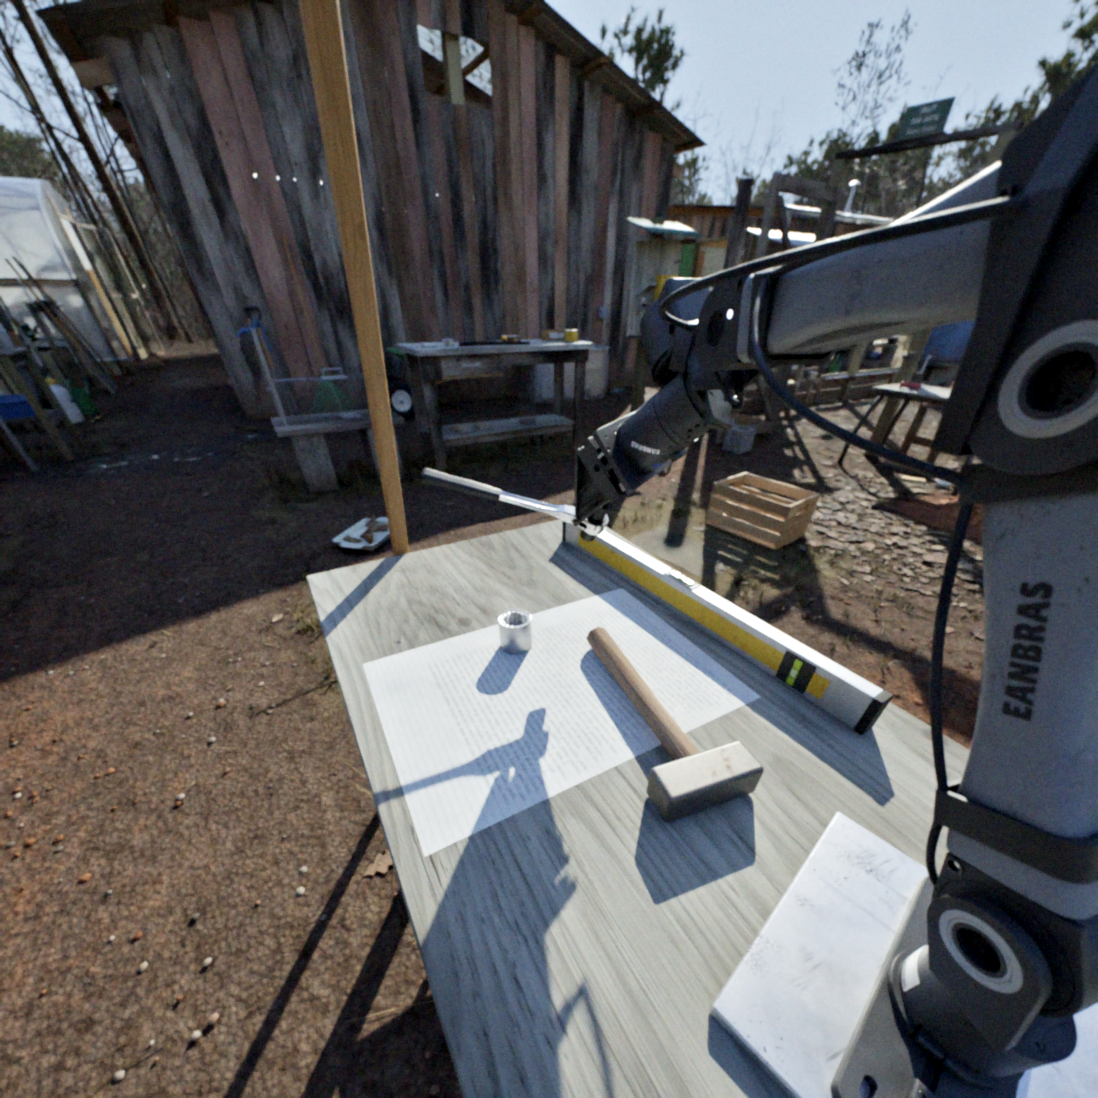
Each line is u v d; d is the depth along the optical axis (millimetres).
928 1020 271
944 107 3002
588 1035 298
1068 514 176
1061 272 158
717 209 8889
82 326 7067
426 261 4983
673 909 360
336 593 730
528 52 4494
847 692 501
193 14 3665
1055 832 199
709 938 344
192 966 968
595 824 417
